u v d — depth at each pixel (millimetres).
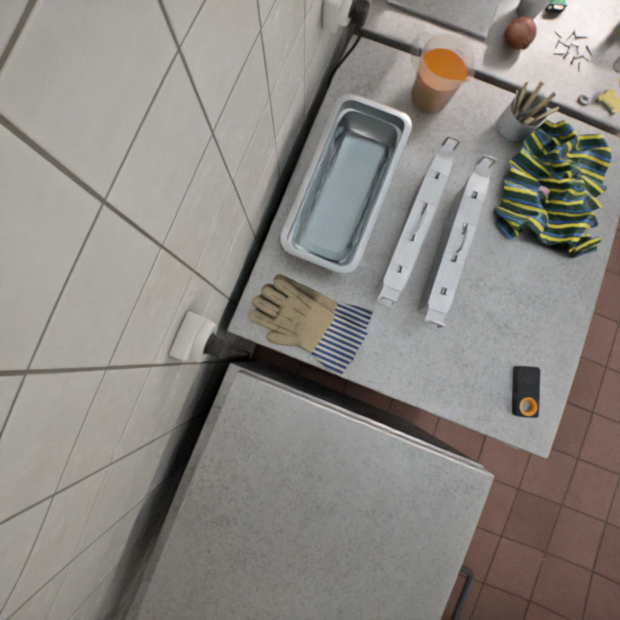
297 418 903
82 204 336
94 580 763
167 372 731
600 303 1863
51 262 326
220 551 870
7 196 258
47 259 320
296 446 896
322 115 1035
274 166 910
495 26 1067
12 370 329
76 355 416
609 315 1857
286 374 1414
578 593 1713
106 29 283
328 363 938
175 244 550
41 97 253
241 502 882
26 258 297
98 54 286
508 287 983
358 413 1015
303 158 1022
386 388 955
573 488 1765
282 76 720
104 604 909
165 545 873
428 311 876
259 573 865
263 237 1084
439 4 1061
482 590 1716
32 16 226
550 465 1778
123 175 377
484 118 1034
